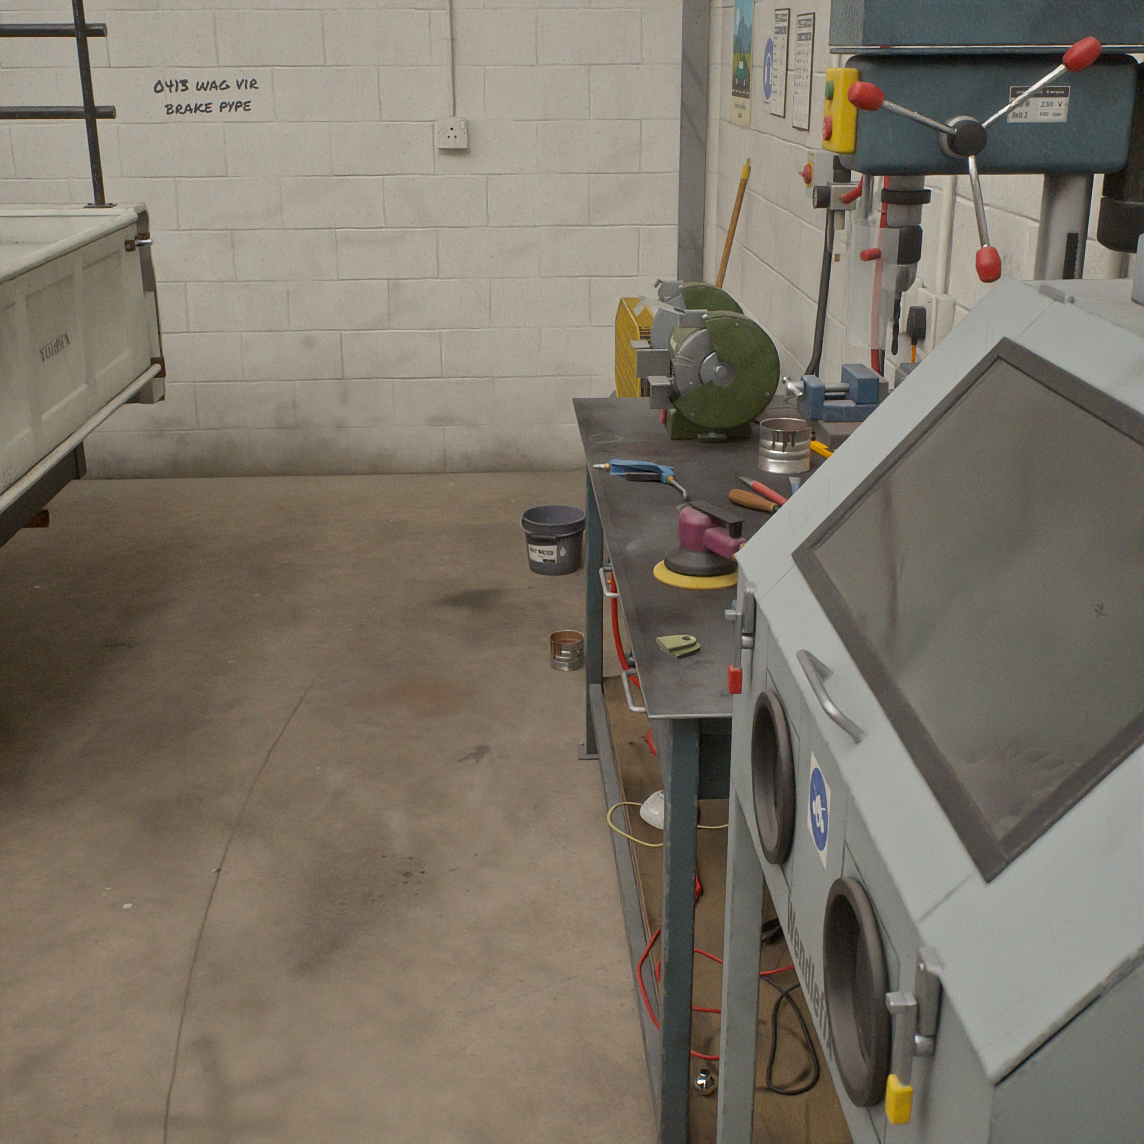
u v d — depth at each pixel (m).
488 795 3.428
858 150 1.686
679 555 2.218
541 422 5.956
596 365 5.886
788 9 4.227
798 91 4.115
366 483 5.869
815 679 1.184
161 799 3.417
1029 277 2.395
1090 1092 0.805
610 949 2.843
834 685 1.238
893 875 0.994
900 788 1.056
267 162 5.546
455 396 5.898
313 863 3.147
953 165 1.686
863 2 1.602
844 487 1.500
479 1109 2.418
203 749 3.658
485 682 4.034
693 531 2.194
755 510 2.553
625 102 5.542
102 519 5.439
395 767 3.563
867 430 1.551
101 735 3.735
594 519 3.403
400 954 2.831
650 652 1.961
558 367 5.880
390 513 5.492
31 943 2.871
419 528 5.320
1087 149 1.687
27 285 3.255
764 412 3.232
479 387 5.891
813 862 1.266
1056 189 1.743
